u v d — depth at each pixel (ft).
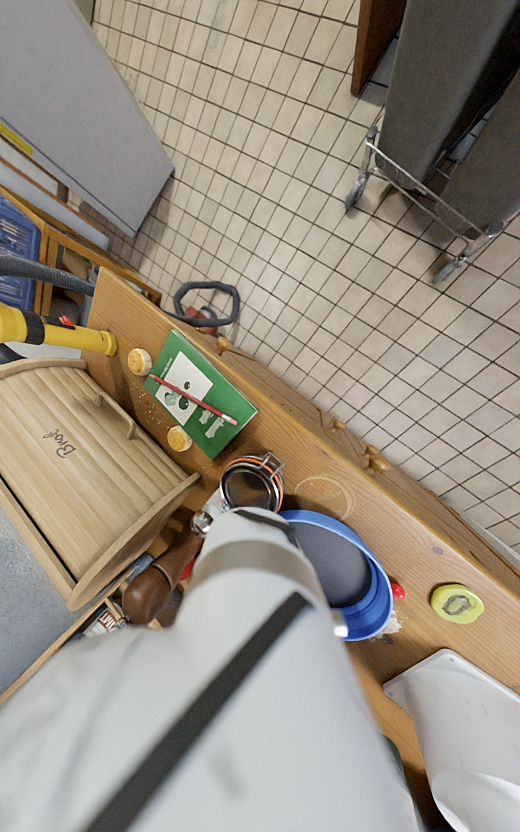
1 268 1.237
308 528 0.871
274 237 3.084
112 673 0.182
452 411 2.640
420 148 1.776
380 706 0.921
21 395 0.981
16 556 1.110
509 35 1.219
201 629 0.220
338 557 0.839
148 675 0.180
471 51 1.232
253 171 3.019
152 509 0.821
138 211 3.759
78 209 4.635
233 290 3.394
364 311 2.811
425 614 0.757
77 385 1.138
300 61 2.555
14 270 1.292
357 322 2.869
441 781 0.612
